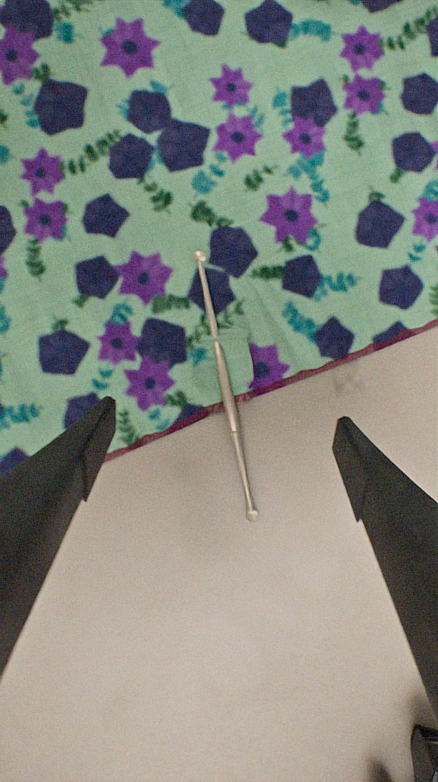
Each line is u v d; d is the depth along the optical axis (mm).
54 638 212
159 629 213
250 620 214
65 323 210
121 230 209
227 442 213
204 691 214
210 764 215
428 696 98
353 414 215
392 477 141
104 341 210
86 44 208
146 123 210
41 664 212
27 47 207
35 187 208
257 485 214
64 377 210
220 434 213
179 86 210
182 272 211
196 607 214
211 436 213
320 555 215
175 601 213
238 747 215
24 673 212
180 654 214
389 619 216
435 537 116
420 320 214
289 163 212
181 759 214
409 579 110
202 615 214
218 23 210
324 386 214
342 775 216
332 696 216
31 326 209
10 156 208
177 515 213
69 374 210
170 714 214
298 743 216
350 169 213
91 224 208
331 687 216
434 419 216
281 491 214
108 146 209
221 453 213
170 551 213
